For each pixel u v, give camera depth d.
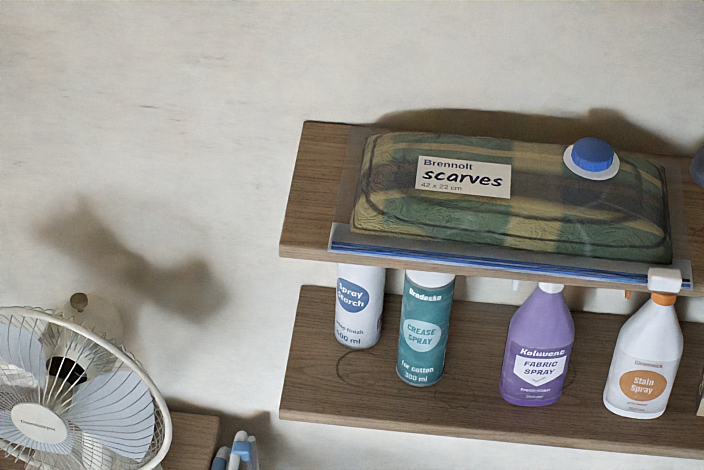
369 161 1.627
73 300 1.782
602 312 1.900
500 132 1.708
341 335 1.830
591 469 2.137
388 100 1.695
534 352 1.691
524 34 1.606
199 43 1.669
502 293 1.897
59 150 1.813
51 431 1.723
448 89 1.673
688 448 1.717
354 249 1.536
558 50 1.615
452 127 1.711
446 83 1.667
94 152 1.808
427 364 1.756
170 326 2.021
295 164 1.663
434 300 1.676
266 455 2.205
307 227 1.577
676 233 1.585
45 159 1.826
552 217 1.536
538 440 1.735
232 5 1.626
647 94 1.642
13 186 1.867
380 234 1.558
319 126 1.719
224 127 1.754
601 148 1.591
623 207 1.551
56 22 1.672
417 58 1.647
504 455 2.136
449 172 1.577
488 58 1.635
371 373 1.803
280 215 1.845
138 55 1.692
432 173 1.575
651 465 2.114
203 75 1.701
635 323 1.664
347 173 1.652
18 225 1.916
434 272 1.644
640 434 1.733
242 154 1.781
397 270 1.890
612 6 1.565
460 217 1.542
